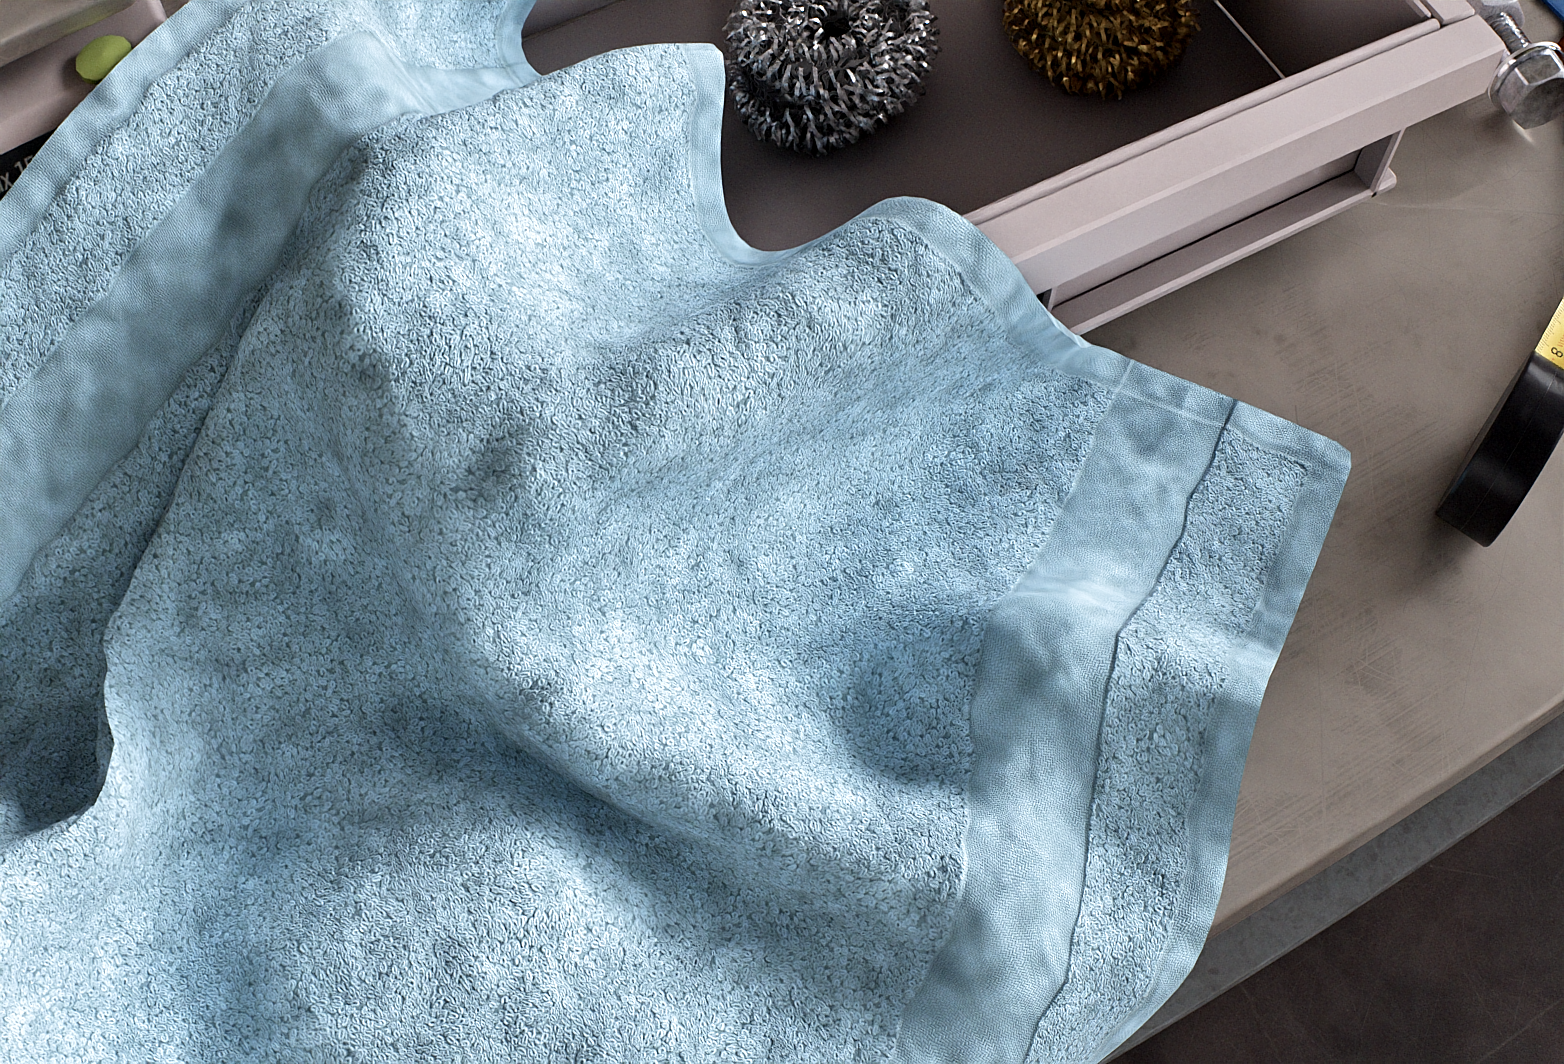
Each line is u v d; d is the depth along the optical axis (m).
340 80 0.447
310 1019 0.399
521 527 0.405
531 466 0.399
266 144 0.448
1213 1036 1.221
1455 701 0.459
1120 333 0.510
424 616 0.437
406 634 0.445
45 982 0.389
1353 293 0.517
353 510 0.435
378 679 0.446
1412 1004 1.228
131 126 0.440
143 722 0.416
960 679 0.437
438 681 0.448
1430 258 0.523
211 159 0.447
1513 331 0.512
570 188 0.453
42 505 0.431
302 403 0.421
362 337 0.407
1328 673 0.463
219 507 0.432
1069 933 0.418
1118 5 0.522
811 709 0.447
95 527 0.436
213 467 0.429
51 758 0.425
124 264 0.439
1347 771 0.451
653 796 0.419
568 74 0.456
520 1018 0.402
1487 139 0.545
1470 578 0.475
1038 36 0.527
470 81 0.518
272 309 0.419
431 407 0.403
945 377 0.458
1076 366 0.496
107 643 0.421
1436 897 1.264
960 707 0.435
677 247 0.473
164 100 0.444
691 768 0.418
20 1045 0.378
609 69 0.459
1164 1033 1.223
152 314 0.440
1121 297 0.495
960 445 0.484
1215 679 0.426
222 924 0.416
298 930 0.409
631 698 0.424
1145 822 0.429
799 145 0.524
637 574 0.435
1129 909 0.425
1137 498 0.481
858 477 0.471
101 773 0.399
